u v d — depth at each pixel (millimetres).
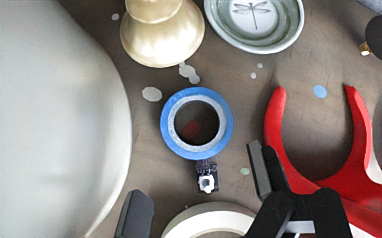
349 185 166
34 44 59
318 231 64
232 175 196
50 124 67
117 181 160
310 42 204
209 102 182
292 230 83
